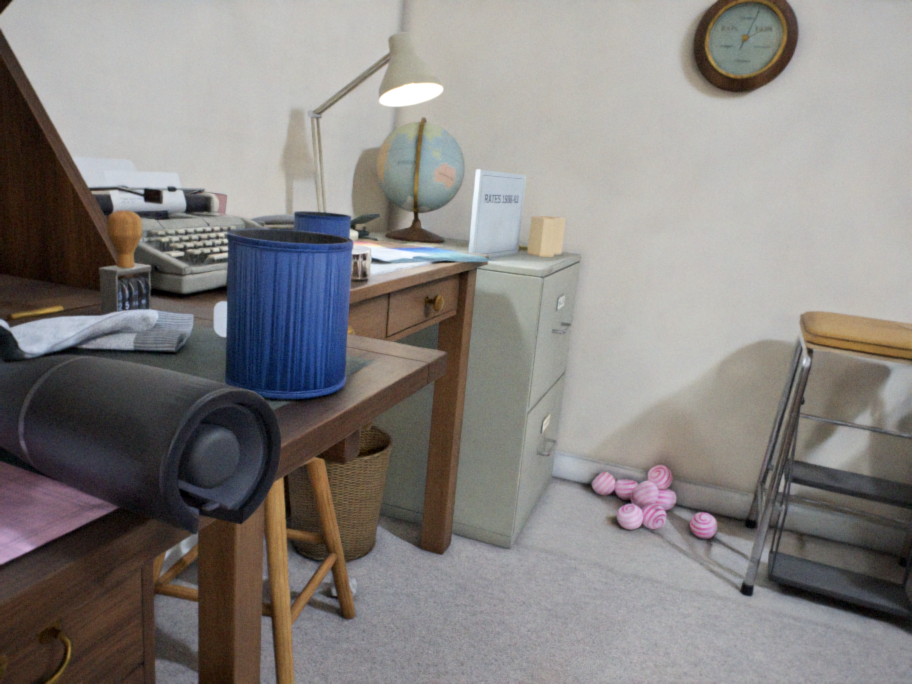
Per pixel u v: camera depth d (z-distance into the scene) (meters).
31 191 0.726
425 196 1.898
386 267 1.222
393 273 1.189
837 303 1.845
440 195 1.913
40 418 0.284
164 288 0.836
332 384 0.464
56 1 1.059
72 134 1.123
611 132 1.965
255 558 0.916
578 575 1.670
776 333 1.913
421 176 1.862
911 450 1.849
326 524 1.344
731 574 1.734
